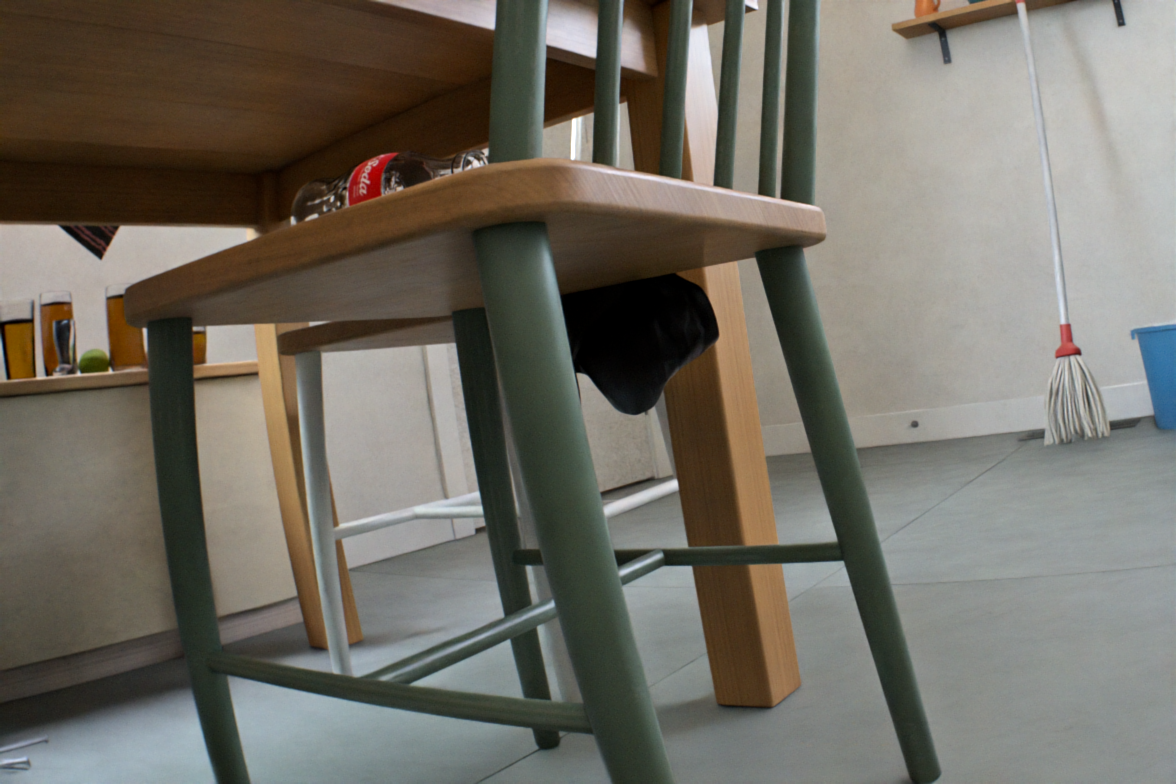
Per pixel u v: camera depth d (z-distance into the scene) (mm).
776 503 2248
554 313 423
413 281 567
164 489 510
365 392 2042
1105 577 1202
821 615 1248
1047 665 923
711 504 938
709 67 995
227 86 889
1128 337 2776
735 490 927
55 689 941
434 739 879
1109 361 2802
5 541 915
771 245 687
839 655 1068
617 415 2902
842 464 704
